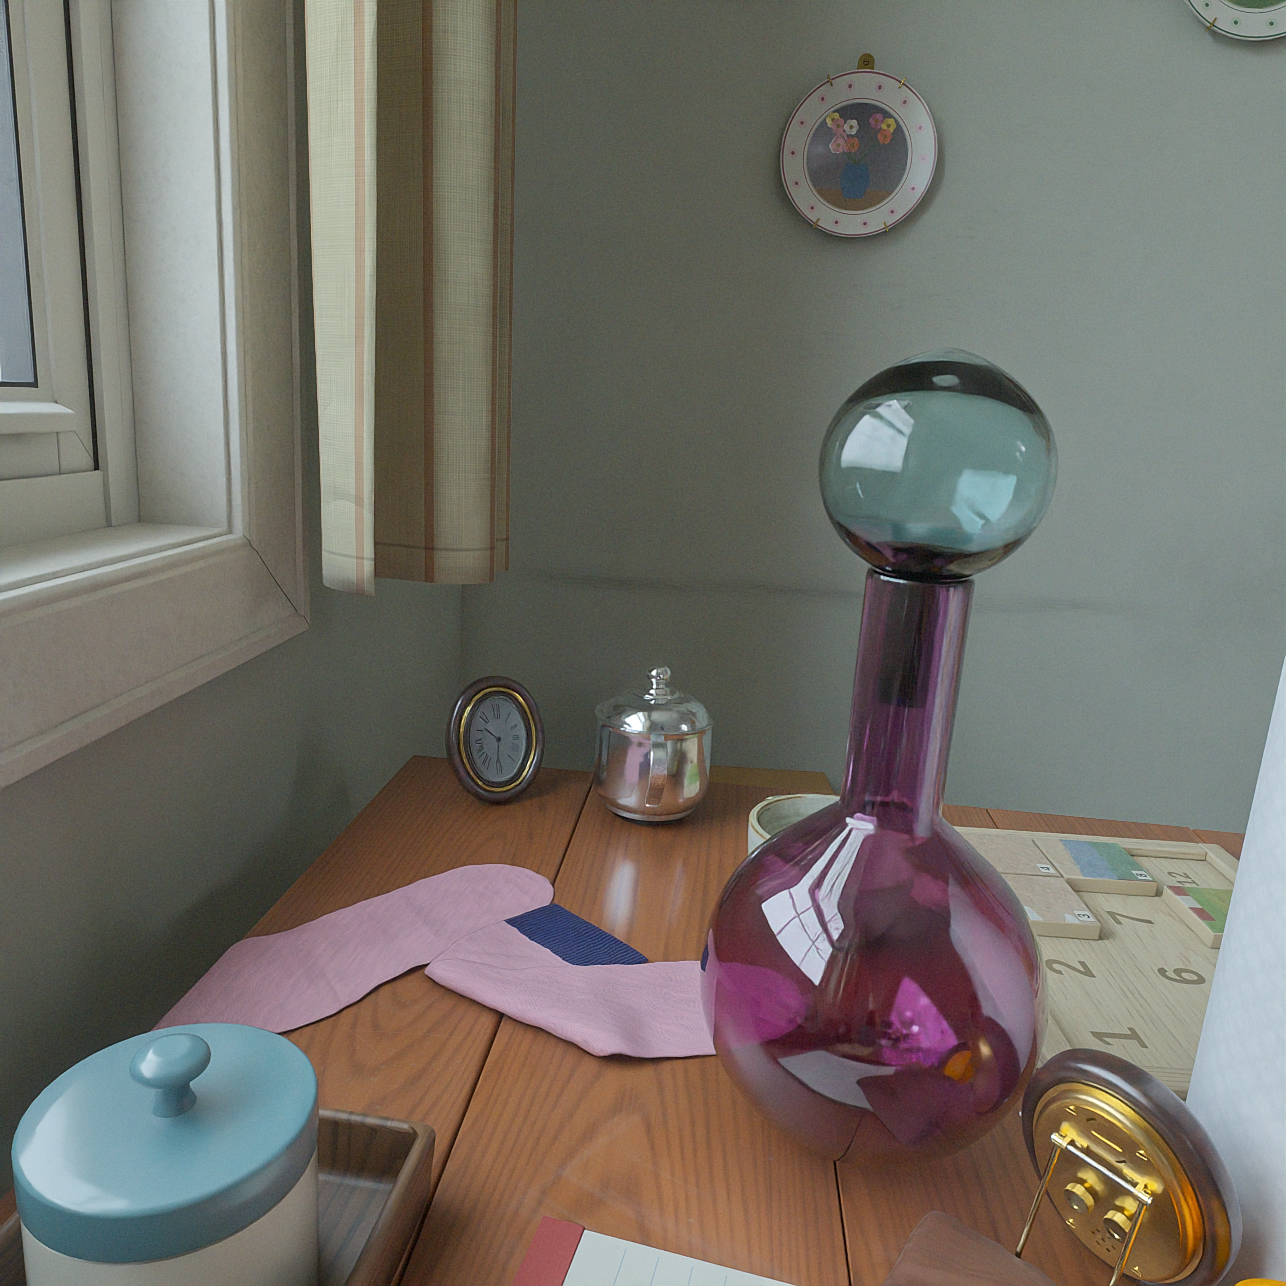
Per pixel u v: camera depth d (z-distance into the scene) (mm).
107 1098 316
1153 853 733
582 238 1177
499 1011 513
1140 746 1250
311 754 848
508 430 737
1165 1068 479
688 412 1211
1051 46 1084
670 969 555
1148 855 733
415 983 532
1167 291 1128
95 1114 309
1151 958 594
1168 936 621
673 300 1183
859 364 1179
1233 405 1149
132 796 589
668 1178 410
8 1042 499
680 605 1267
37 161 569
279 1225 305
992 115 1105
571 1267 355
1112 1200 355
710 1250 376
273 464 705
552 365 1214
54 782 517
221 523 674
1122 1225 348
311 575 817
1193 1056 503
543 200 1172
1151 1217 343
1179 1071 478
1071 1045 506
